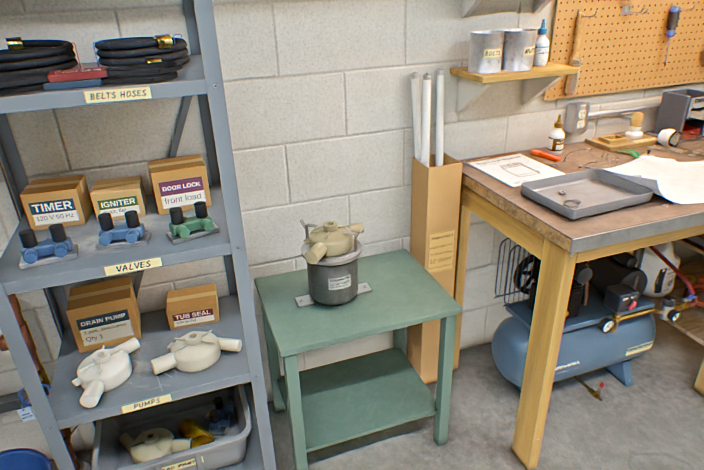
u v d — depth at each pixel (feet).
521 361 6.017
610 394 6.588
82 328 4.871
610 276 6.205
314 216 5.768
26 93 3.238
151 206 4.768
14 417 5.582
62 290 5.158
